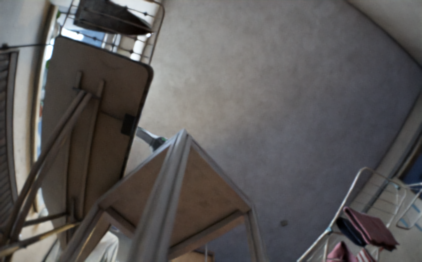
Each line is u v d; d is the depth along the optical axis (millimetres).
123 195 745
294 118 2313
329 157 2517
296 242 3108
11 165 604
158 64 2067
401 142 2319
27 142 780
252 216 696
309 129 2367
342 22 1901
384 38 1942
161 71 2095
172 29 1937
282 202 2767
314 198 2762
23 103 676
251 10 1878
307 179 2634
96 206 707
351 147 2470
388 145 2475
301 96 2217
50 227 1226
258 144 2427
